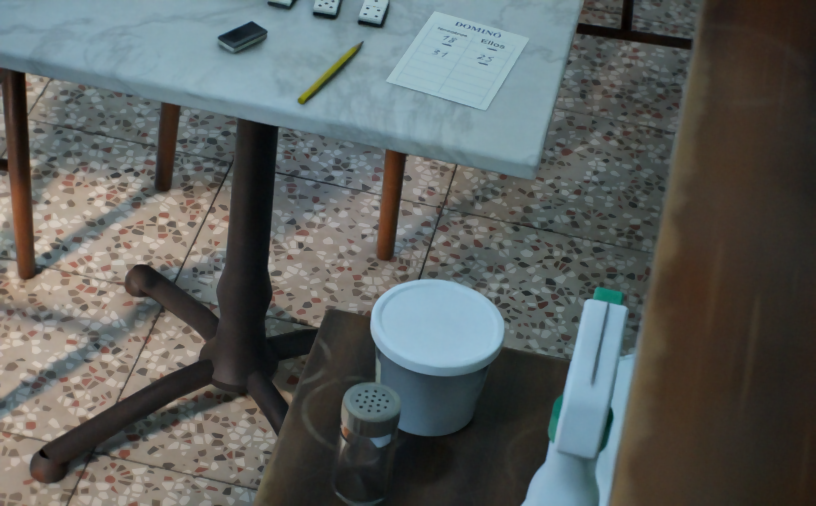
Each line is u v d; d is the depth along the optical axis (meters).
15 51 1.971
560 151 3.221
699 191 0.686
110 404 2.665
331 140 3.176
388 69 2.017
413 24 2.086
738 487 0.577
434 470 1.361
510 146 1.937
